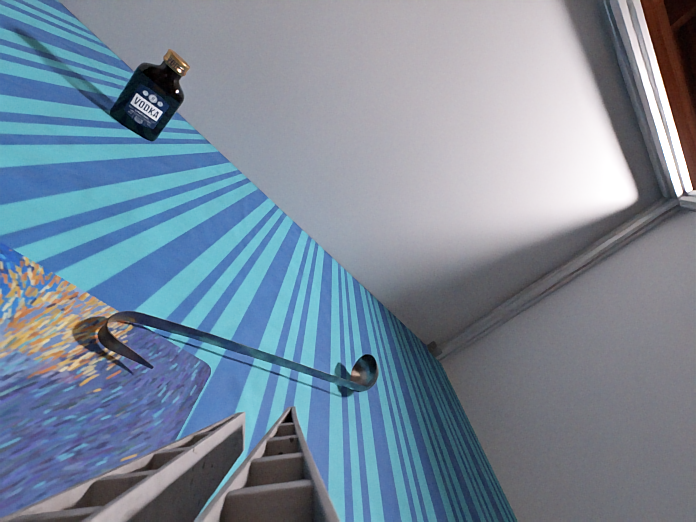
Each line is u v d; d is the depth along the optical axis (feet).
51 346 0.563
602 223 2.628
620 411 1.861
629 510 1.561
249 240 1.554
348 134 2.142
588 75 2.058
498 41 1.930
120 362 0.641
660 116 2.126
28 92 0.995
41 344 0.553
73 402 0.533
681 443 1.591
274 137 2.120
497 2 1.832
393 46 1.907
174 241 1.071
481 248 2.671
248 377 0.911
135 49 1.829
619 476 1.672
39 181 0.797
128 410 0.592
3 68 0.978
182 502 0.232
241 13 1.779
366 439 1.177
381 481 1.075
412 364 2.341
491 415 2.421
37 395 0.501
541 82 2.060
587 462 1.808
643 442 1.696
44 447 0.467
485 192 2.420
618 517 1.571
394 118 2.111
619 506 1.595
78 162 0.959
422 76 1.997
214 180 1.723
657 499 1.519
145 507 0.190
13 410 0.467
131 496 0.178
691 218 2.355
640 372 1.923
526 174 2.369
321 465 0.903
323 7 1.790
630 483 1.624
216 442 0.301
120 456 0.533
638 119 2.205
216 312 0.994
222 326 0.972
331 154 2.201
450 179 2.349
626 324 2.172
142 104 1.293
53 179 0.837
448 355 3.132
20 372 0.504
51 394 0.516
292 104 2.028
